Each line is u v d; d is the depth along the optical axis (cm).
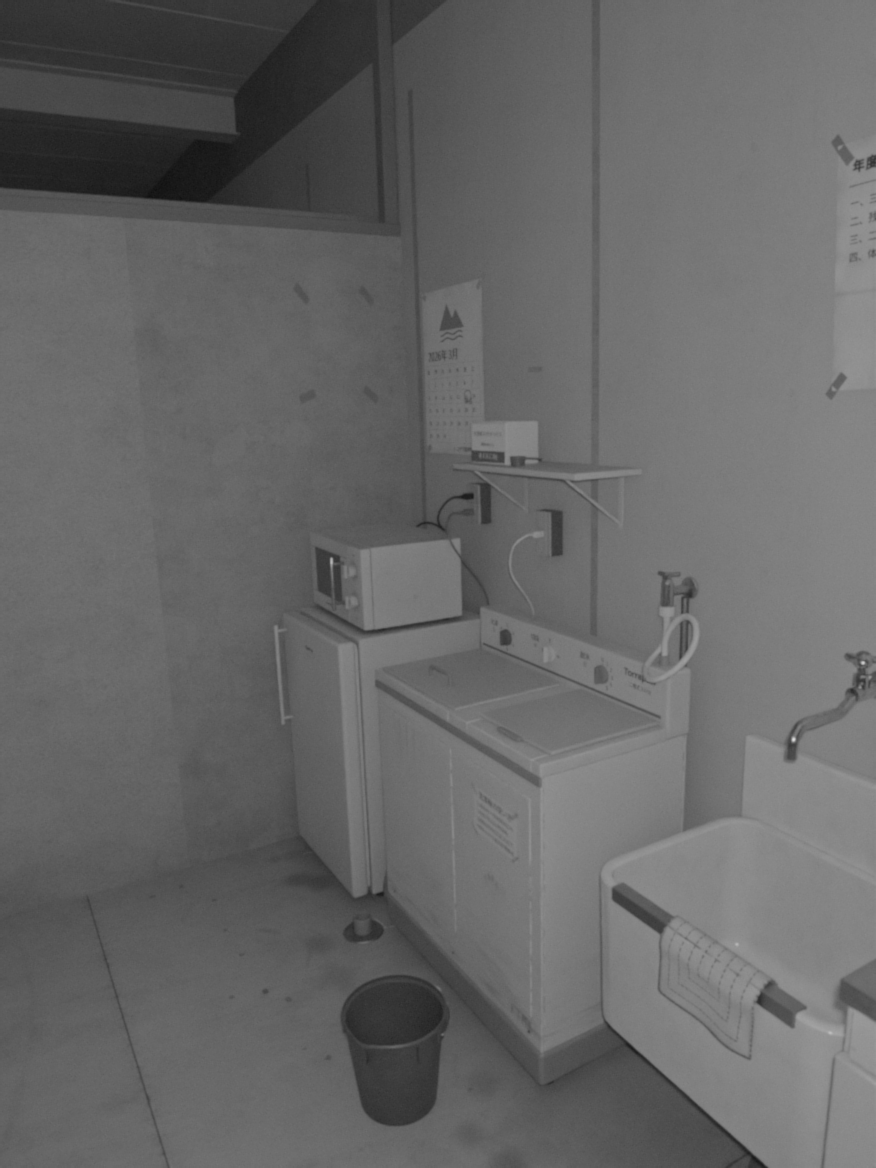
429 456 286.8
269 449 273.7
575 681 209.1
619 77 187.7
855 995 100.5
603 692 200.1
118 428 249.6
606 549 213.8
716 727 189.0
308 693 266.2
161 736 271.9
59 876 263.0
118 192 581.9
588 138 199.1
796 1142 124.0
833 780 159.8
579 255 207.6
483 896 194.2
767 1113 128.2
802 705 167.9
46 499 243.1
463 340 258.1
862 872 155.8
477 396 255.5
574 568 226.1
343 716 243.2
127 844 272.3
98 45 346.2
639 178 186.8
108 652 259.2
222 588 273.8
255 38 346.6
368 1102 178.5
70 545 248.5
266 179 385.4
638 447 198.9
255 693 285.6
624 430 202.2
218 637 275.9
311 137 336.3
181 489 261.9
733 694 183.4
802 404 158.8
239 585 276.5
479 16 229.4
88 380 243.3
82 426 244.6
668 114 177.1
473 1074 191.6
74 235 234.9
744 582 176.7
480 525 264.4
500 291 238.5
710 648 187.5
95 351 242.9
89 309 240.2
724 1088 135.9
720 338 173.5
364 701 245.4
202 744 279.3
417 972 227.6
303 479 281.2
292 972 228.9
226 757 284.3
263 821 295.2
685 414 184.7
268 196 386.0
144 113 391.5
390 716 226.1
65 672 253.8
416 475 296.7
